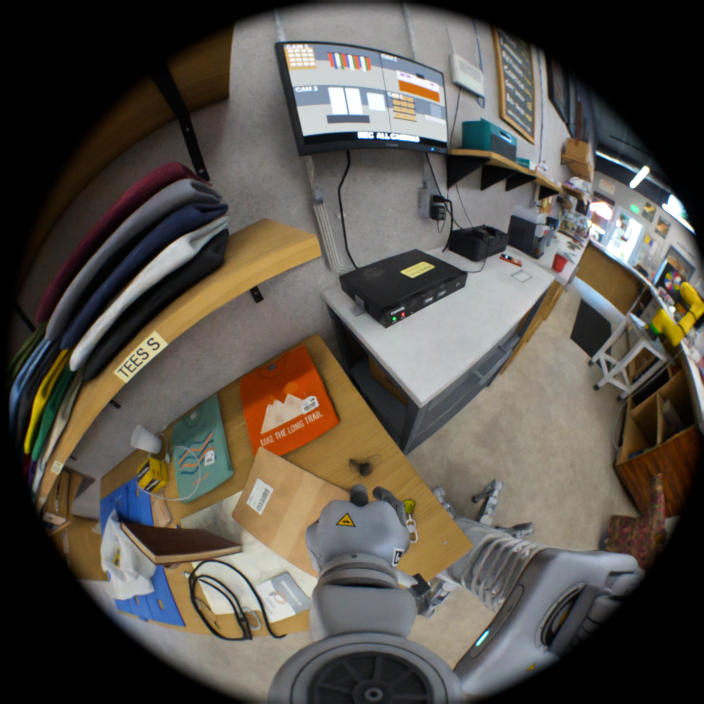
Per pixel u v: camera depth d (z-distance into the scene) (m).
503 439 0.976
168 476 0.372
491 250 0.588
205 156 0.171
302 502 0.341
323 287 0.565
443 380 0.330
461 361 0.348
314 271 0.513
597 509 0.414
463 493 0.846
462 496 0.837
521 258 0.613
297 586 0.216
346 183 0.375
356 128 0.206
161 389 0.421
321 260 0.501
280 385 0.523
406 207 0.502
